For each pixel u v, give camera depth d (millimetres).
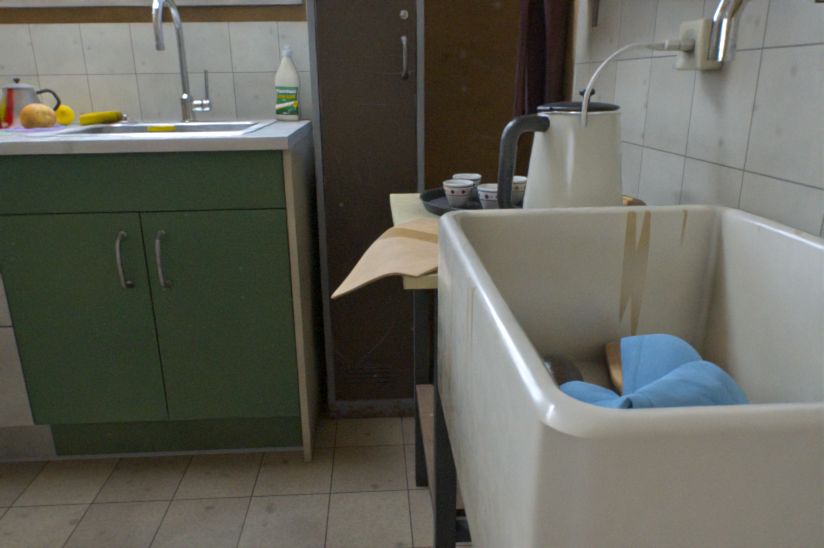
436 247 936
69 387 1554
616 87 1167
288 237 1487
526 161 1897
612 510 295
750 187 760
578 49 1373
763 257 672
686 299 786
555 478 298
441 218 725
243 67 1877
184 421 1671
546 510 307
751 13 749
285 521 1436
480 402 463
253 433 1692
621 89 1144
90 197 1415
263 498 1517
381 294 1742
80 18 1822
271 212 1446
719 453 288
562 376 655
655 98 1008
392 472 1610
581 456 288
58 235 1438
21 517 1463
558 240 755
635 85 1083
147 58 1856
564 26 1436
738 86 779
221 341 1537
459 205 1214
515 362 354
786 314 637
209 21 1842
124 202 1423
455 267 586
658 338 630
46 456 1681
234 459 1676
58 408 1570
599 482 290
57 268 1461
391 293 1742
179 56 1783
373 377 1818
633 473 289
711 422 288
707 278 778
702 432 285
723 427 287
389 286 1736
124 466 1652
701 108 868
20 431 1656
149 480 1592
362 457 1676
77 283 1475
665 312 790
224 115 1916
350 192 1651
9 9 1805
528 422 315
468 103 1950
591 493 292
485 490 451
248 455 1693
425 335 1429
